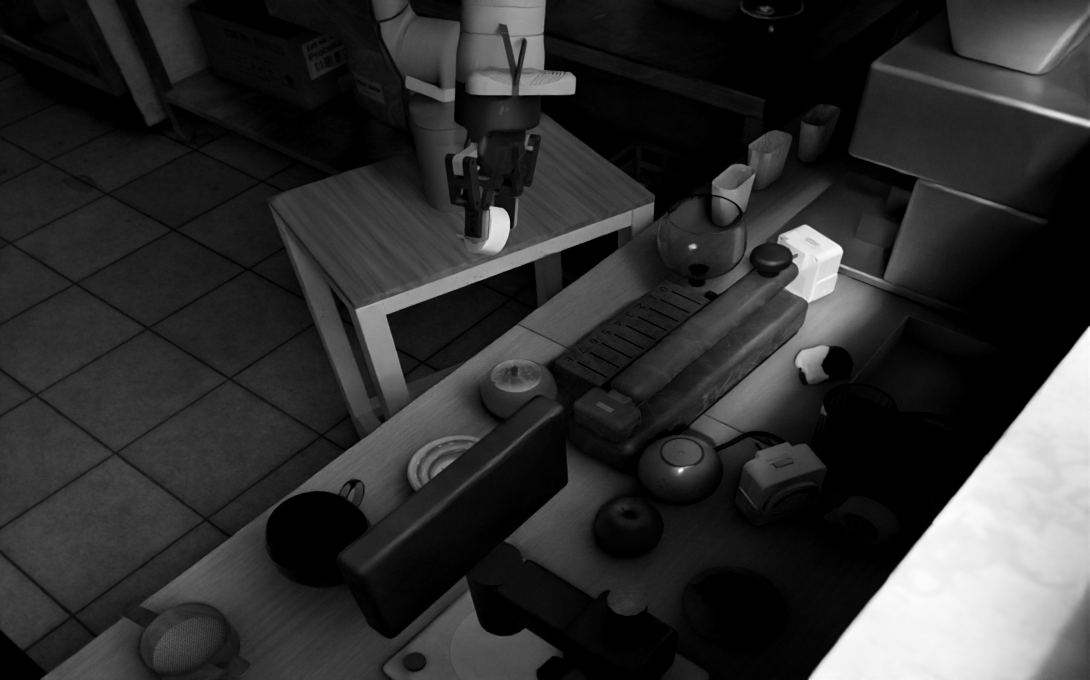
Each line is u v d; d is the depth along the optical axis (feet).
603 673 2.160
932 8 6.037
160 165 9.534
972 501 1.025
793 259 3.792
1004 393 3.533
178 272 8.357
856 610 2.957
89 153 9.752
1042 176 3.144
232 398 7.280
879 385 3.577
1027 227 3.310
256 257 8.447
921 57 3.243
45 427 7.170
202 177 9.352
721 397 3.569
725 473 3.342
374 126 8.702
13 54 10.461
